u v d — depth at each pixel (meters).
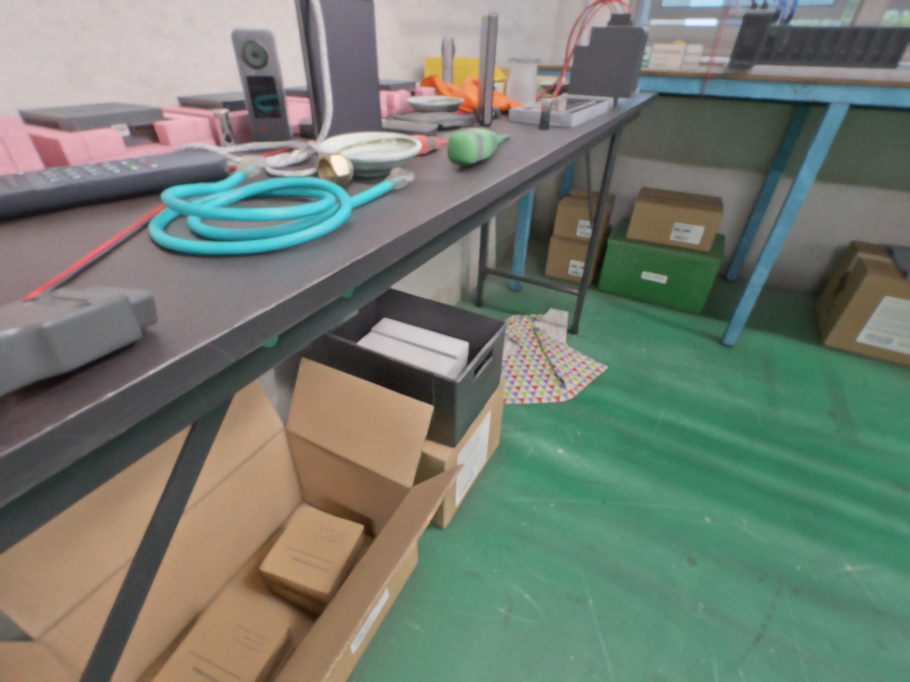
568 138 0.594
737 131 1.704
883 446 1.145
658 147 1.858
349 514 0.902
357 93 0.448
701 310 1.685
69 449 0.149
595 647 0.751
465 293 1.777
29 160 0.346
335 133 0.452
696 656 0.743
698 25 1.659
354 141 0.445
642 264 1.703
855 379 1.376
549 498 0.995
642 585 0.839
